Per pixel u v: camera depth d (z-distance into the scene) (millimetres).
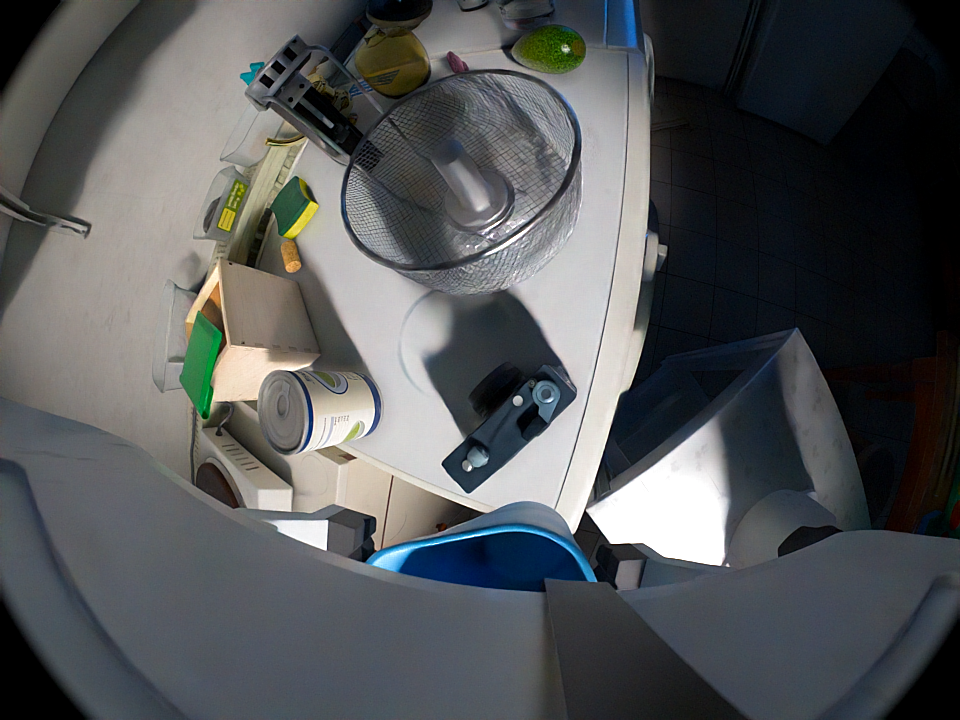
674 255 990
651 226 393
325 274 360
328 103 232
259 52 307
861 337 666
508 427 210
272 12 267
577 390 259
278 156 396
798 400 270
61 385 150
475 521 93
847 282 705
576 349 263
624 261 256
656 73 1012
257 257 416
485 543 145
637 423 833
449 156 211
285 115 241
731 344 481
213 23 182
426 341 306
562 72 263
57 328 140
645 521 323
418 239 320
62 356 152
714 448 306
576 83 281
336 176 378
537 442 266
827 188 730
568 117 199
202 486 325
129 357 282
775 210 846
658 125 995
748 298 886
